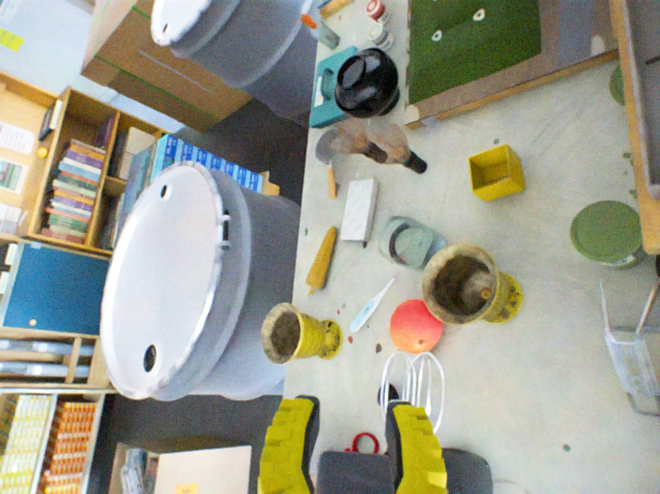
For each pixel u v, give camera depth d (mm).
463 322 485
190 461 1760
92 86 4775
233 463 1900
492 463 528
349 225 771
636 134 368
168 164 1876
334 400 716
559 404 496
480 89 647
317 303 799
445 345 609
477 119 666
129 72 2543
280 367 1154
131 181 2053
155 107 2845
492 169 617
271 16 1495
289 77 1693
